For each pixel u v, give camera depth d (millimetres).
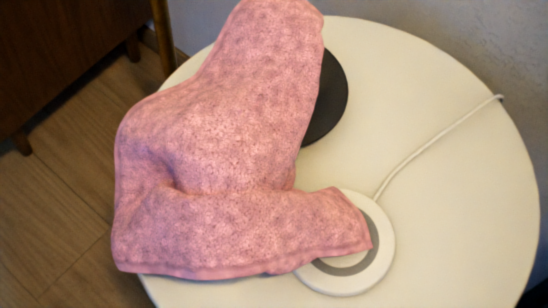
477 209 545
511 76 660
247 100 446
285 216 452
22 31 903
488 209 545
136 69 1278
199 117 441
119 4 1058
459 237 531
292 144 470
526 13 584
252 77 465
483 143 579
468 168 565
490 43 648
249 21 488
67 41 1006
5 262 1066
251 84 456
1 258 1070
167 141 443
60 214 1116
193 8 1060
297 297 502
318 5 815
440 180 558
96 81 1261
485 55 666
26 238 1090
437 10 670
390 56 625
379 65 619
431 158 569
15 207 1119
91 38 1054
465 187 555
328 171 559
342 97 578
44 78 1016
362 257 511
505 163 569
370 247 510
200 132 433
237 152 429
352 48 629
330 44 630
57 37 979
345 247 495
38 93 1028
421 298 504
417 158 569
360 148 572
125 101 1239
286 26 480
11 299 1034
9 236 1091
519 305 878
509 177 562
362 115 589
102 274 1064
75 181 1149
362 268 506
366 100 598
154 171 489
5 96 962
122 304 1039
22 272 1059
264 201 439
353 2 761
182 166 436
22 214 1113
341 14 795
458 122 578
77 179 1151
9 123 1011
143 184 503
